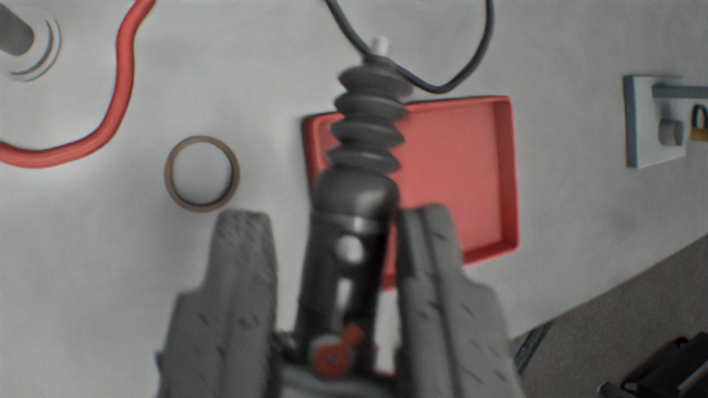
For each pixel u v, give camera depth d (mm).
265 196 246
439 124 278
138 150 217
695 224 439
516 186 287
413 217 98
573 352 1757
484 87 291
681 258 2056
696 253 2136
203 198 233
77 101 201
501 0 287
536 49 304
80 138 204
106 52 203
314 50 244
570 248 346
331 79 250
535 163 317
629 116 351
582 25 321
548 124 318
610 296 1804
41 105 194
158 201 225
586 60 327
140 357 231
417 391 70
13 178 193
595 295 370
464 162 289
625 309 1876
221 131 232
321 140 250
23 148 193
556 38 311
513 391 67
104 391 224
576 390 1822
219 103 229
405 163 272
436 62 274
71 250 210
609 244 368
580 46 322
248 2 226
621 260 380
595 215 354
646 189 382
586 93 331
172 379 69
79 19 194
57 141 200
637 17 351
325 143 251
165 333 235
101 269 217
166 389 67
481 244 303
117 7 201
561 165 328
